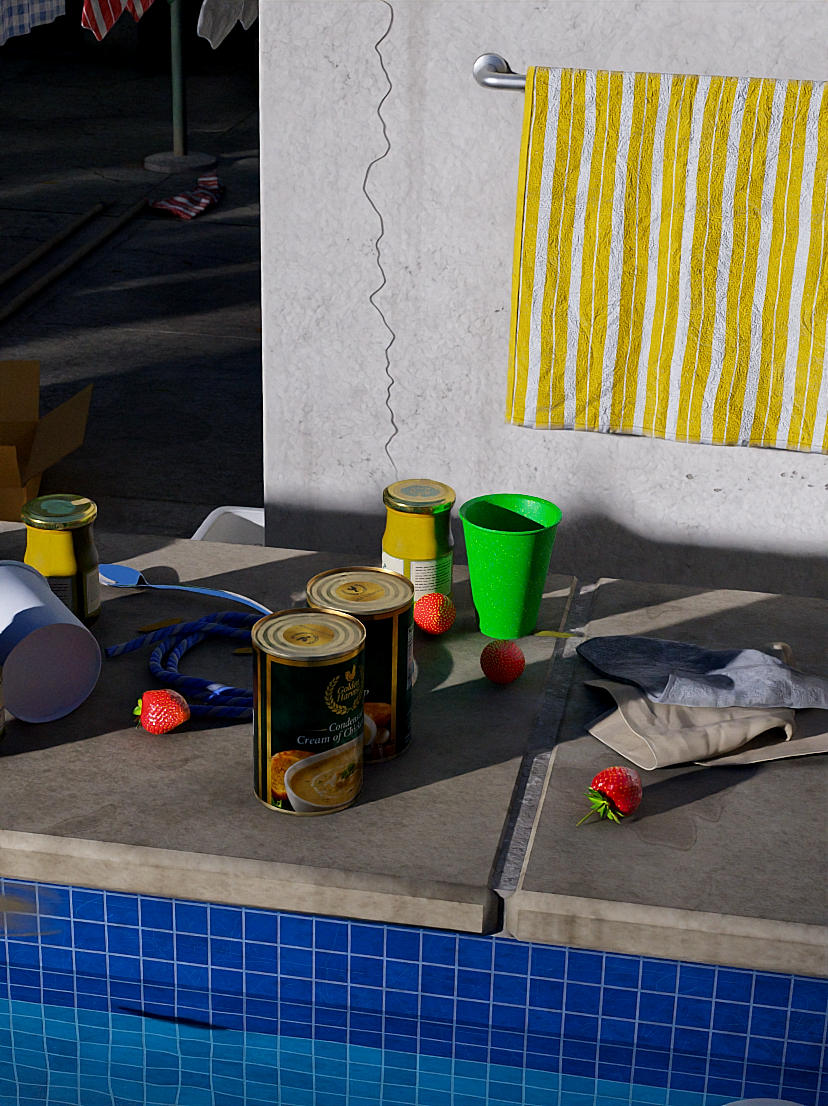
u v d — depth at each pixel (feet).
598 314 9.166
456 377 9.741
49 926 4.859
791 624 5.822
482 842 4.725
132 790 4.907
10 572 5.296
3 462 13.401
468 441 9.855
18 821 4.768
